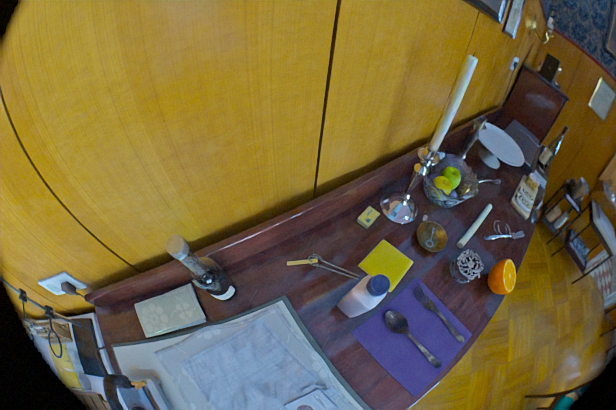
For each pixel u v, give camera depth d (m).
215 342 0.294
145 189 0.252
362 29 0.298
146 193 0.257
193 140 0.263
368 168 0.609
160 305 0.309
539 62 1.368
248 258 0.461
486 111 1.086
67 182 0.148
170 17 0.151
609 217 0.839
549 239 1.498
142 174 0.237
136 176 0.231
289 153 0.392
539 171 0.848
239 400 0.207
